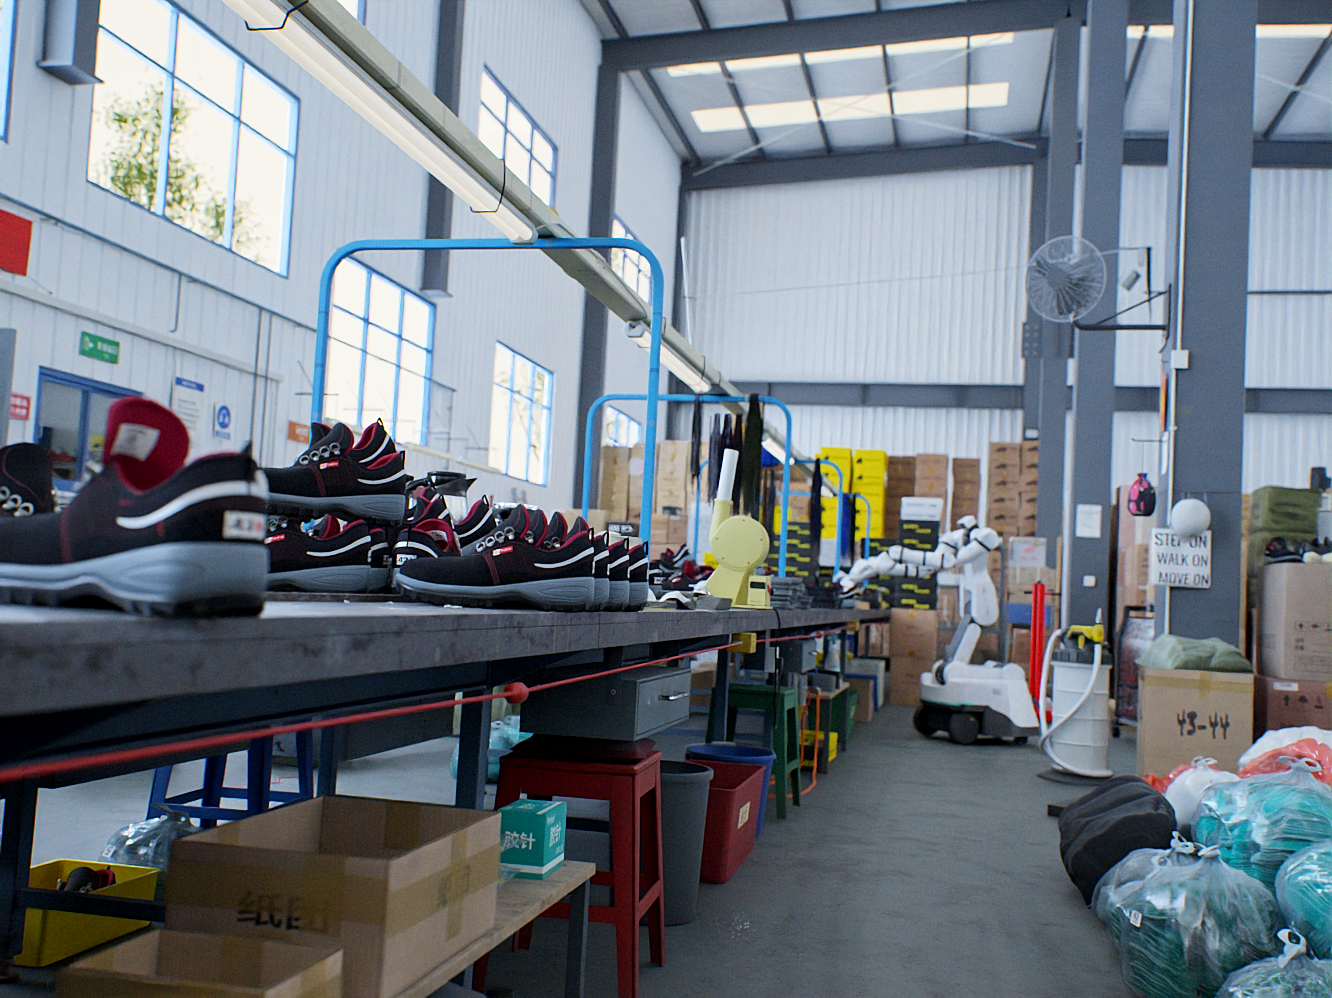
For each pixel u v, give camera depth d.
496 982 2.557
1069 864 3.574
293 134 11.445
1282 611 6.139
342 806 1.730
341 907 1.363
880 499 19.345
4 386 6.933
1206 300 6.547
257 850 1.390
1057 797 5.549
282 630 1.131
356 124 12.502
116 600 0.993
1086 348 12.357
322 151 11.875
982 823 4.763
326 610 1.372
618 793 2.486
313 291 11.798
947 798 5.335
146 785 4.638
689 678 2.890
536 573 1.933
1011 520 19.459
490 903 1.654
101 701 0.899
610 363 21.580
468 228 15.297
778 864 3.825
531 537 2.059
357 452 2.416
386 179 13.149
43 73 8.355
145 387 9.464
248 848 1.393
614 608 2.178
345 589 1.966
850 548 10.817
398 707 4.005
